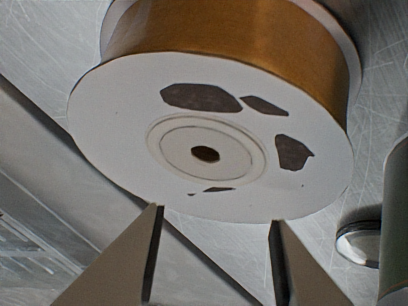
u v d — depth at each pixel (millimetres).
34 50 258
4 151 348
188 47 180
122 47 196
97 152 236
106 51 212
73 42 247
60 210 406
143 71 185
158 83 189
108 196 369
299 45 191
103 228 416
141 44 189
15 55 264
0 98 298
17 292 626
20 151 344
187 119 201
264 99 183
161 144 219
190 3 193
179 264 443
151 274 127
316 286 125
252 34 184
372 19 200
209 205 255
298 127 192
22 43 255
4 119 316
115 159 238
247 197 241
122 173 247
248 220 257
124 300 111
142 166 239
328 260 376
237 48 179
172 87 189
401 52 210
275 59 181
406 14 195
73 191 375
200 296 497
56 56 258
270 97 182
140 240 133
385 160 265
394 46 208
